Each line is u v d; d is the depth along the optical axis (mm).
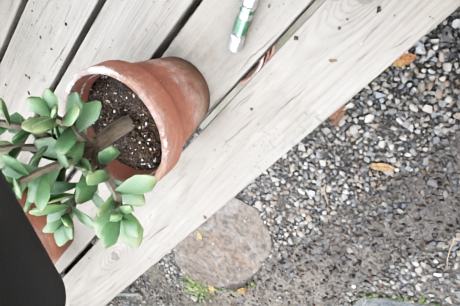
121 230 360
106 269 716
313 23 424
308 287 1650
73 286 777
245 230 1673
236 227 1688
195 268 1871
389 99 1267
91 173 365
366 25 403
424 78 1208
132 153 477
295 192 1526
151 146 458
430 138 1255
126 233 359
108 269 713
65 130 379
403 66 1207
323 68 436
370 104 1294
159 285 2023
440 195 1304
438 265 1389
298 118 468
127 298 2176
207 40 481
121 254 684
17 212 68
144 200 390
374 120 1311
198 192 568
